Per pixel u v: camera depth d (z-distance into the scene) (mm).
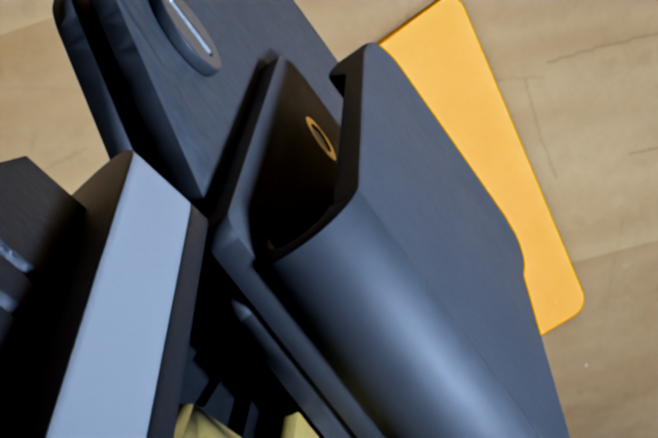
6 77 264
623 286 348
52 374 59
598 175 330
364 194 86
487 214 134
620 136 328
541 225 327
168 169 92
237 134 107
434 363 86
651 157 335
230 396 91
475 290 102
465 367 87
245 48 129
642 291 351
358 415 88
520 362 101
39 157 274
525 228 326
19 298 66
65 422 55
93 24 102
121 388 60
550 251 332
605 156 329
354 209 84
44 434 53
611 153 329
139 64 96
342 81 124
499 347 97
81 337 61
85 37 99
